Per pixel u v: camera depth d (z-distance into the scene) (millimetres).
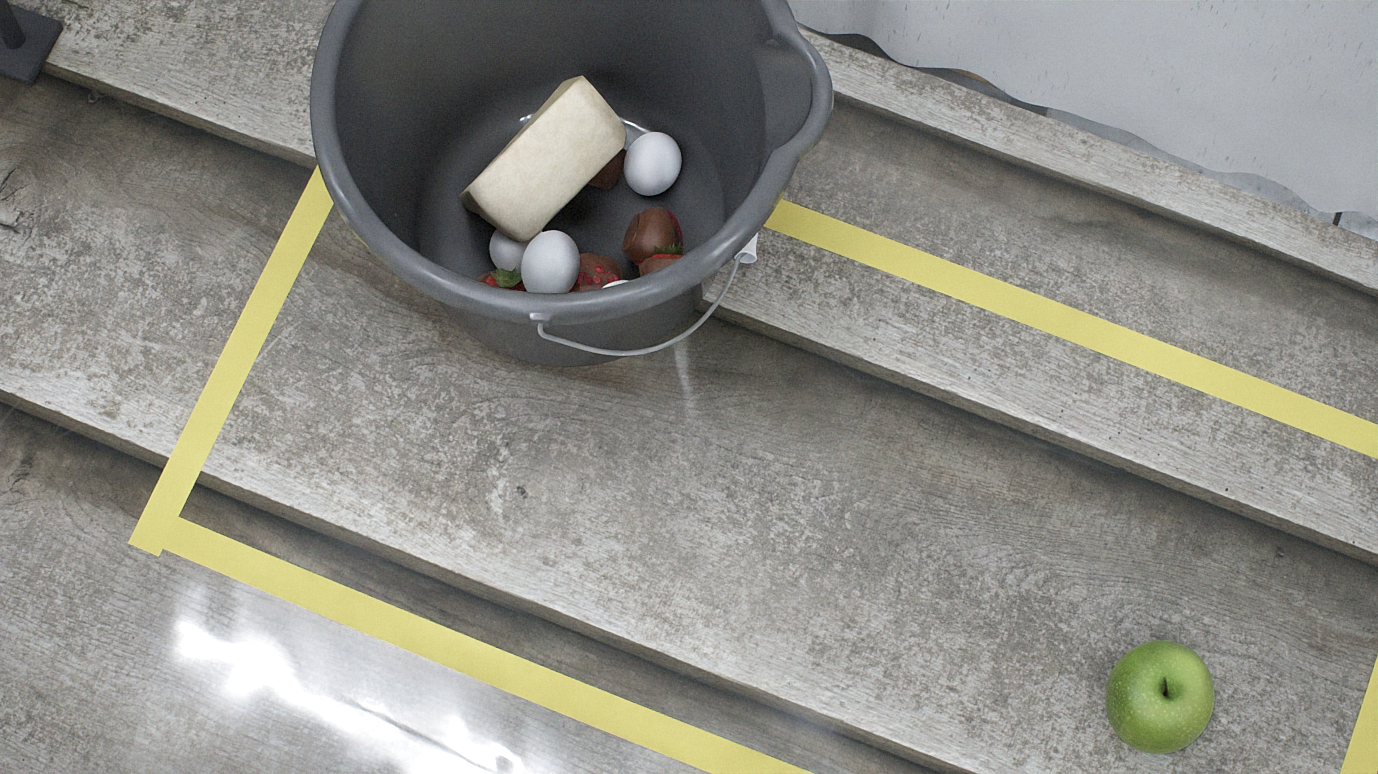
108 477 1716
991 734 1648
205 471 1718
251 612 1678
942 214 1800
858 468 1722
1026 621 1679
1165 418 1738
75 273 1778
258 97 1836
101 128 1825
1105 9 1678
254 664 1664
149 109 1832
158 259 1783
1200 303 1774
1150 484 1719
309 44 1854
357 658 1666
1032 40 1751
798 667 1666
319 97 1560
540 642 1672
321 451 1725
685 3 1688
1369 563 1696
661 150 1757
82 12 1866
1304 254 1790
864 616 1680
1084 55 1747
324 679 1660
